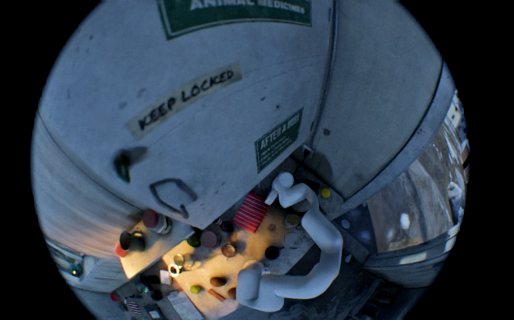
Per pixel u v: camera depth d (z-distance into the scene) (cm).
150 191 18.1
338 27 25.0
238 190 40.5
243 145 28.8
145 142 13.7
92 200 23.2
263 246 71.2
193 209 29.8
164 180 19.3
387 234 113.8
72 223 14.3
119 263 43.0
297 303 94.3
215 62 13.8
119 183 13.0
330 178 84.9
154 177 17.5
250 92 21.0
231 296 48.9
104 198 27.5
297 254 65.7
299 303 93.8
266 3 10.1
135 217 42.5
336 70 40.2
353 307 65.3
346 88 42.2
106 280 33.5
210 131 20.6
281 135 38.3
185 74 12.4
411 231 94.3
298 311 86.4
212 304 49.6
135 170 14.4
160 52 8.7
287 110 32.4
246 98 21.3
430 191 109.3
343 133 57.6
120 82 7.6
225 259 68.0
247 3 9.2
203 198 30.1
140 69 8.4
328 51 36.5
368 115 40.8
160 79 10.8
